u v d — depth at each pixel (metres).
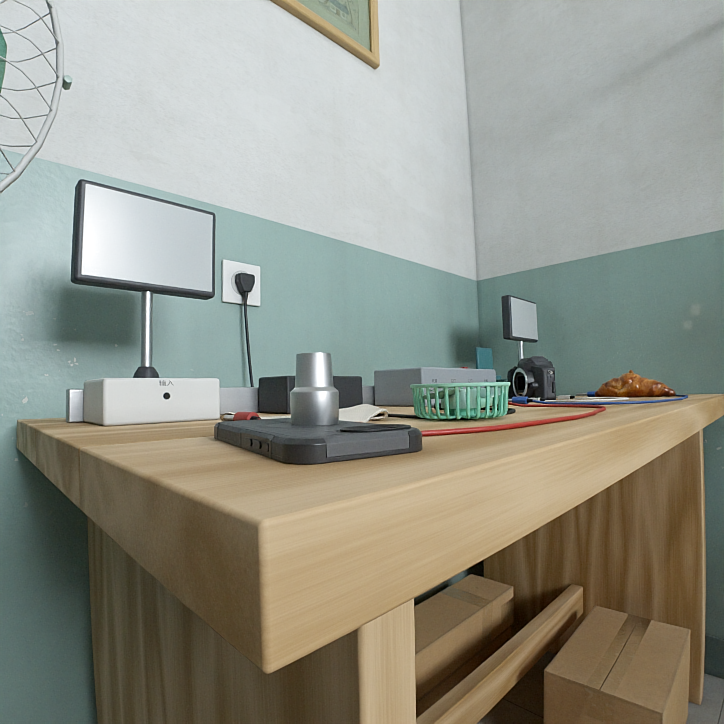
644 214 1.131
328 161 1.057
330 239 1.046
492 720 0.897
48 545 0.618
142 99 0.751
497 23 1.453
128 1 0.736
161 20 0.778
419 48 1.361
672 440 0.454
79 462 0.265
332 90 1.080
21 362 0.611
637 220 1.144
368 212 1.146
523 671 0.842
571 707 0.732
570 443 0.247
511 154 1.416
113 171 0.714
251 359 0.880
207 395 0.511
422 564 0.149
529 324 1.238
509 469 0.195
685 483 0.932
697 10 1.026
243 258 0.879
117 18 0.722
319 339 1.005
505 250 1.429
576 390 1.254
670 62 1.077
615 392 0.950
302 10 0.996
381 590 0.134
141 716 0.424
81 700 0.627
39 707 0.588
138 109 0.746
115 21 0.720
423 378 0.766
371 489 0.140
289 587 0.111
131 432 0.363
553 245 1.313
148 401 0.464
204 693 0.312
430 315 1.305
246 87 0.904
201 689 0.316
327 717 0.209
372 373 1.119
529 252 1.369
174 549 0.147
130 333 0.721
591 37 1.225
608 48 1.191
